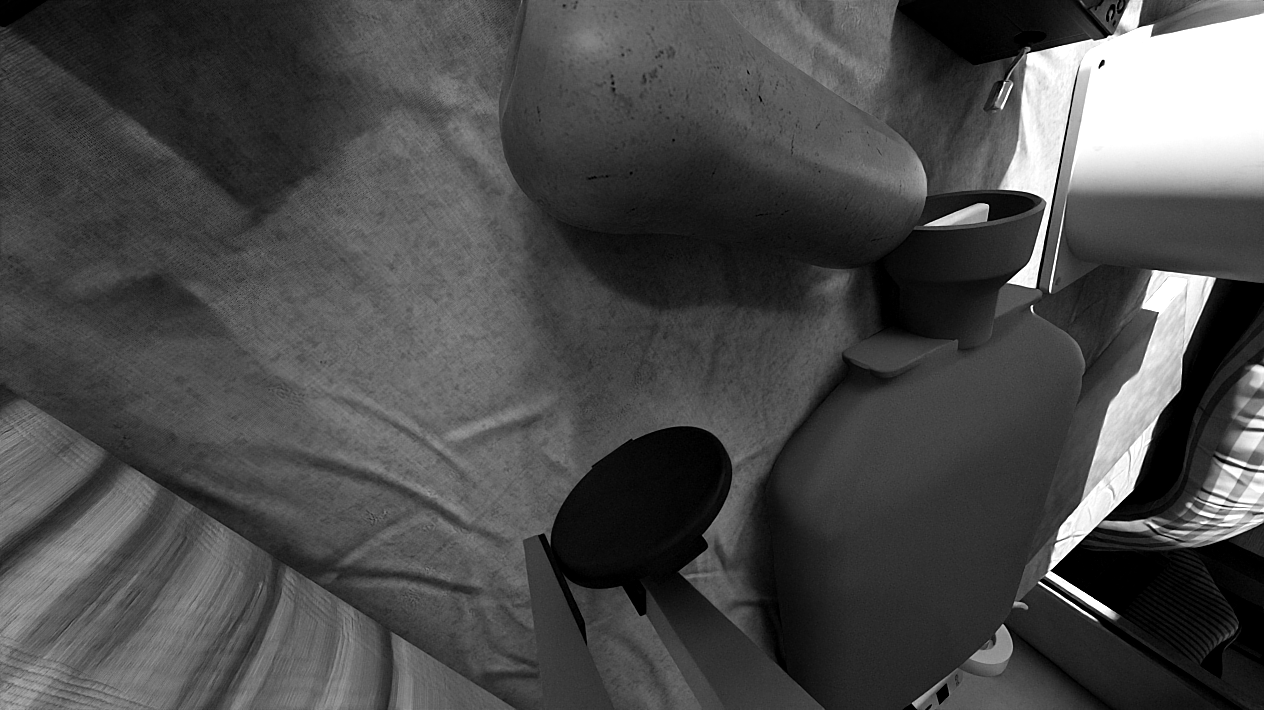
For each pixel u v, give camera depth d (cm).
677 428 14.8
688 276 15.8
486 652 18.5
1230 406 39.3
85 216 9.2
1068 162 22.1
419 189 11.5
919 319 17.8
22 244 9.0
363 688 10.1
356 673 10.2
